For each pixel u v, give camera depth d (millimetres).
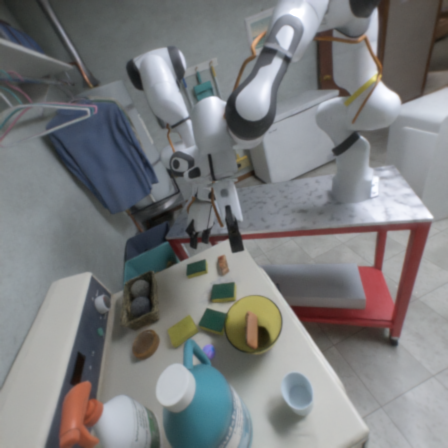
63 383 529
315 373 509
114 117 1442
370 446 1009
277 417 472
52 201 1221
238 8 2399
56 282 802
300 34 439
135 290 801
